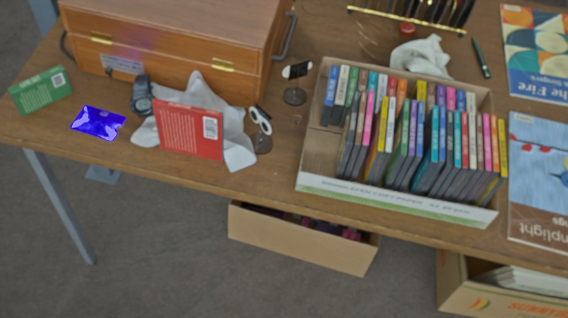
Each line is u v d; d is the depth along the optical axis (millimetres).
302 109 1107
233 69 1000
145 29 963
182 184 1001
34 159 1139
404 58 1166
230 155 1015
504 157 891
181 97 975
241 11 984
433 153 884
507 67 1222
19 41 2127
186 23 954
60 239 1661
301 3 1299
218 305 1582
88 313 1538
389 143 889
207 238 1703
